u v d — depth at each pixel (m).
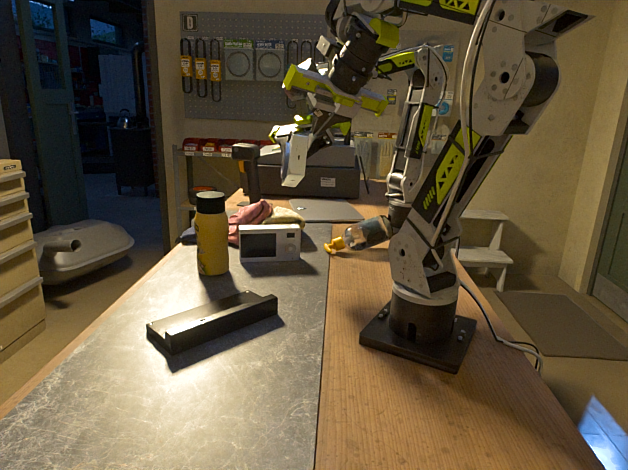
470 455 0.438
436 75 1.053
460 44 2.891
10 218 2.054
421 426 0.475
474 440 0.458
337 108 0.716
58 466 0.405
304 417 0.479
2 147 3.283
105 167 7.207
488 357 0.608
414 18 2.861
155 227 4.177
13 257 2.042
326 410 0.495
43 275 2.622
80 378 0.530
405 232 0.610
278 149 1.538
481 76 2.941
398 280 0.629
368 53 0.642
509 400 0.521
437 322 0.599
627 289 2.622
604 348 2.341
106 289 2.851
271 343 0.619
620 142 2.729
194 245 1.003
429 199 0.561
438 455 0.437
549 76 0.451
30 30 3.306
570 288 3.110
